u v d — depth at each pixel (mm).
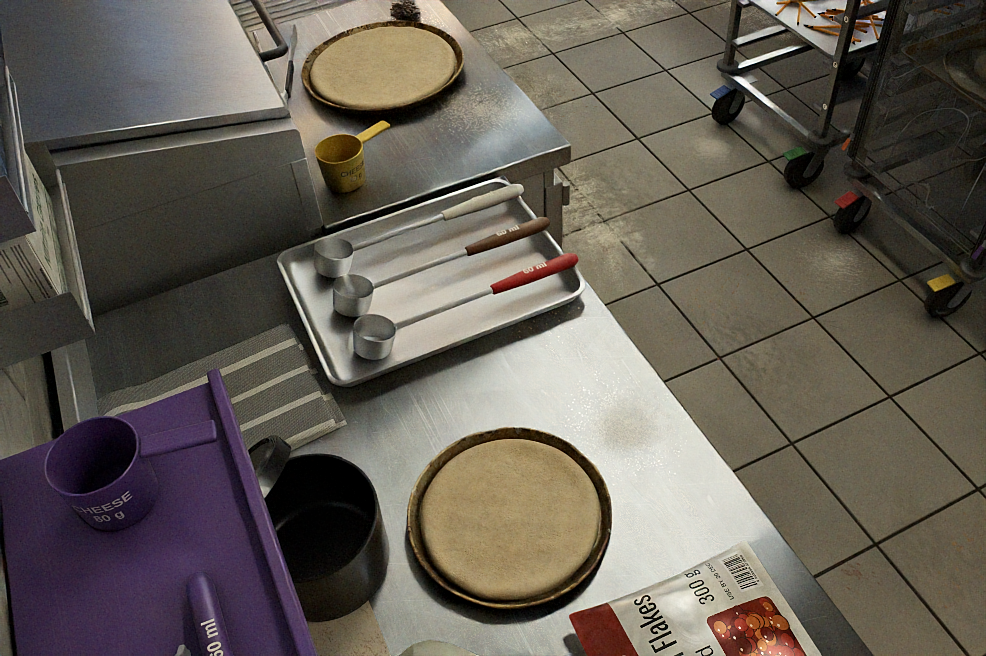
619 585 952
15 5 1374
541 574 950
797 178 2696
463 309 1228
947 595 1841
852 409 2172
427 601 952
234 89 1258
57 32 1325
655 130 2963
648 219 2672
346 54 1670
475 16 3526
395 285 1267
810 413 2172
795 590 936
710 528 990
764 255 2544
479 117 1533
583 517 993
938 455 2070
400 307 1237
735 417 2177
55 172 1038
